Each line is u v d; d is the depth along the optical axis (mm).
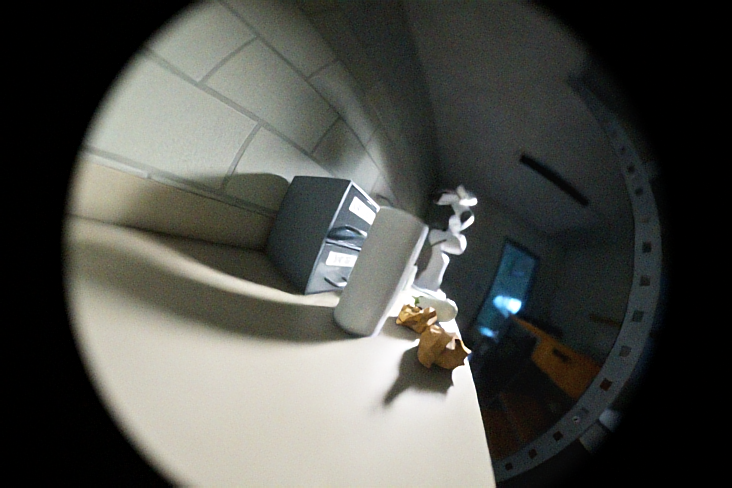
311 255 253
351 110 361
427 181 1614
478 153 1098
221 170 164
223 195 198
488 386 681
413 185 1225
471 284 1853
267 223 327
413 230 196
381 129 545
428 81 520
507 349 1259
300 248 269
